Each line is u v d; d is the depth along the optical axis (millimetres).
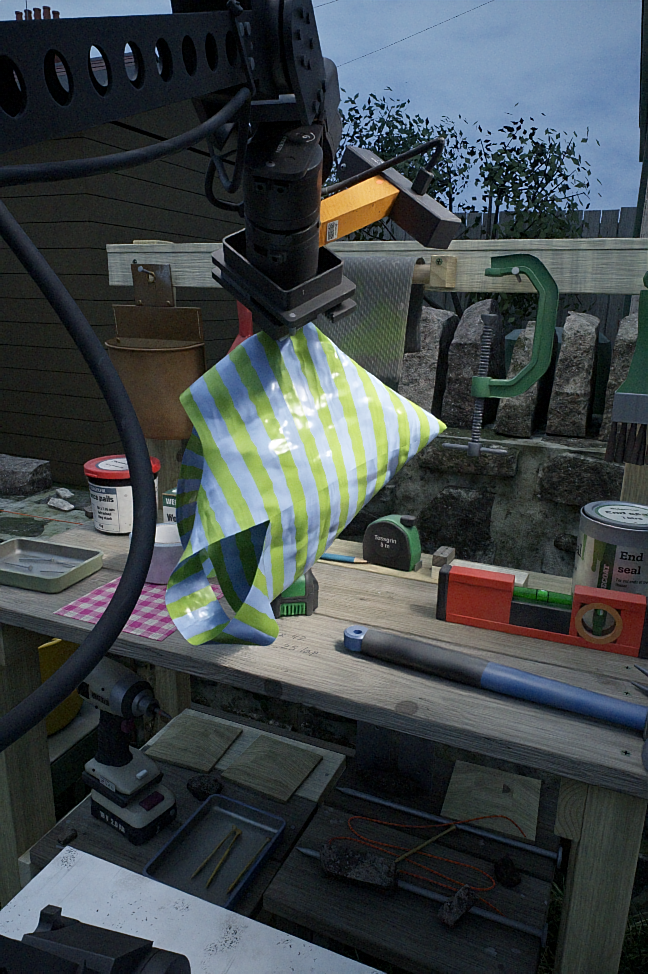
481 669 648
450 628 779
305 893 785
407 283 845
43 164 208
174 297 1118
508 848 855
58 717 1266
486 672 645
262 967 528
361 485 673
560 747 574
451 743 605
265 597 566
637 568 746
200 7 377
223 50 342
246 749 1144
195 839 959
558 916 1184
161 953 346
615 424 808
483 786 927
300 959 535
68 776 1255
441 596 788
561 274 818
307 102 430
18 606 809
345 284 549
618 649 728
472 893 752
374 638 702
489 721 608
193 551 564
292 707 1403
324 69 460
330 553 997
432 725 608
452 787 946
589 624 788
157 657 723
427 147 538
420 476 1195
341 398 639
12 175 196
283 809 1023
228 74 350
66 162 216
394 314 864
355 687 656
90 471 1022
